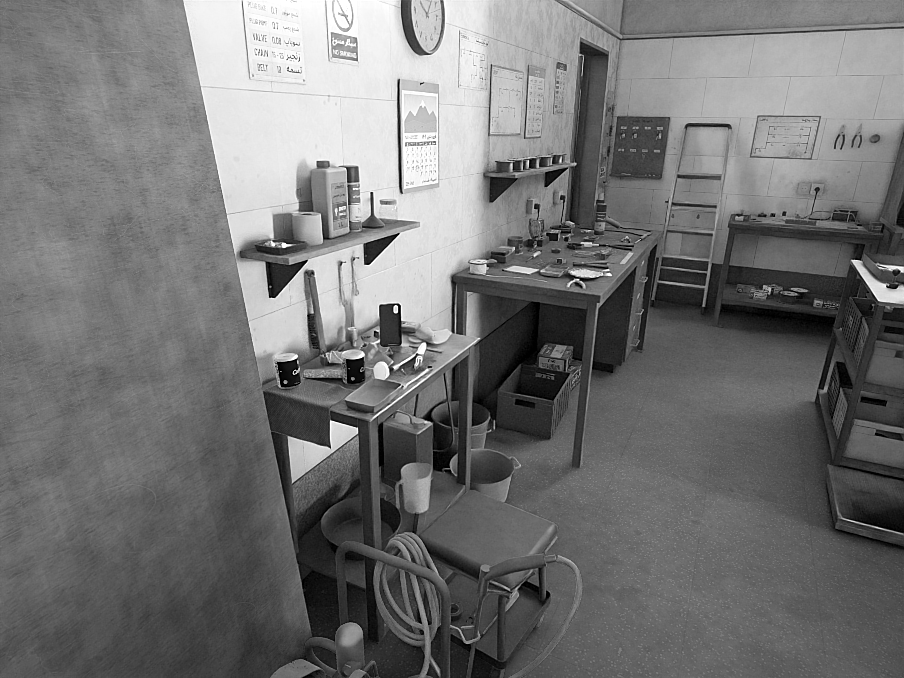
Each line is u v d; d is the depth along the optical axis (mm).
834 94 4391
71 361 1106
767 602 2004
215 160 1370
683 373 3845
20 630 1056
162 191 1253
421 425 2188
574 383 3584
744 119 4695
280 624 1669
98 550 1176
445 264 2674
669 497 2561
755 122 4669
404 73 2113
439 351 1964
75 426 1120
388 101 2053
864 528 2290
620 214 5353
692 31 4677
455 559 1624
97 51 1114
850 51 4273
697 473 2741
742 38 4536
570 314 3835
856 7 4192
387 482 2289
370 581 1743
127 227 1188
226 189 1483
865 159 4430
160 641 1319
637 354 4151
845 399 2852
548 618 1924
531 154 3448
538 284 2594
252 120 1520
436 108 2332
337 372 1761
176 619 1353
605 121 4916
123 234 1182
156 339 1262
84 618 1160
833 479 2571
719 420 3239
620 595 2023
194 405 1360
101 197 1137
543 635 1860
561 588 2049
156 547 1294
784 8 4374
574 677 1721
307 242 1584
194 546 1385
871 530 2281
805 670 1756
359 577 1811
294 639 1727
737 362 4040
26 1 1002
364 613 1931
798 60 4424
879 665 1777
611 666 1757
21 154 1010
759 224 4399
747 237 4949
